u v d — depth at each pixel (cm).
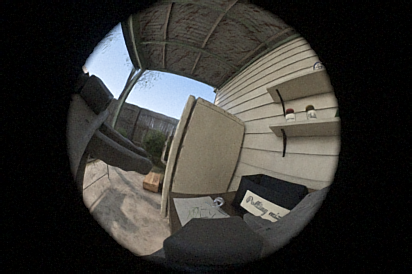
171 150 47.7
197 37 60.2
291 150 27.6
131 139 219.8
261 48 47.4
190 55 103.0
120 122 199.5
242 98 95.0
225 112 64.0
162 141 219.8
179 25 31.6
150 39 44.2
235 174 69.0
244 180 22.7
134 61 80.1
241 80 104.9
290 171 23.5
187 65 132.1
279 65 34.0
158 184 100.8
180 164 49.2
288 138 32.2
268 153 46.0
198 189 53.0
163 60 106.9
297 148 23.4
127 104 211.6
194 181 52.2
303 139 20.0
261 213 10.2
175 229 7.9
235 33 40.3
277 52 28.4
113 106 175.5
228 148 64.0
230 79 139.3
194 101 55.5
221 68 128.8
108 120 165.2
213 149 58.6
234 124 67.4
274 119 47.0
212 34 51.7
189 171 51.2
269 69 49.6
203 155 55.5
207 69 138.8
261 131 57.4
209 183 56.7
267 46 36.8
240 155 73.5
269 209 9.0
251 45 51.5
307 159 14.0
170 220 10.4
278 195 9.3
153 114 262.9
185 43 69.8
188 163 51.2
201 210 18.0
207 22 28.7
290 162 26.1
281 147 36.1
